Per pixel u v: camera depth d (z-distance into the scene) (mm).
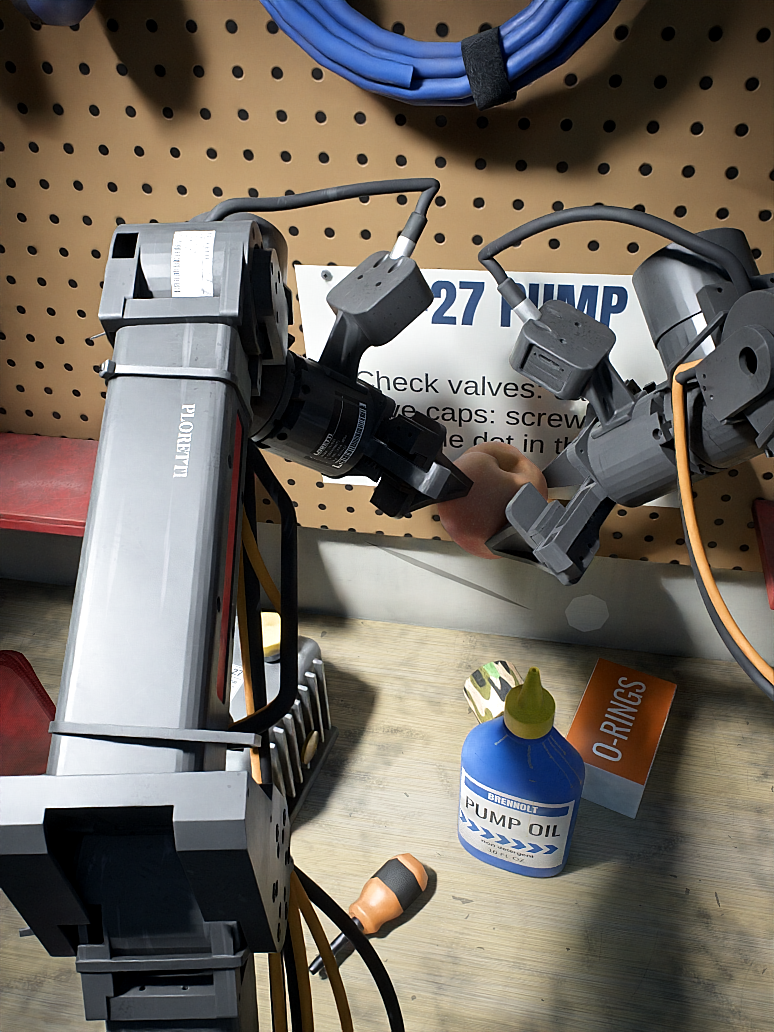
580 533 515
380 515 778
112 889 321
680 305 460
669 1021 620
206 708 300
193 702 297
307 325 662
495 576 837
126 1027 335
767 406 400
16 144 609
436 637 885
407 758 783
